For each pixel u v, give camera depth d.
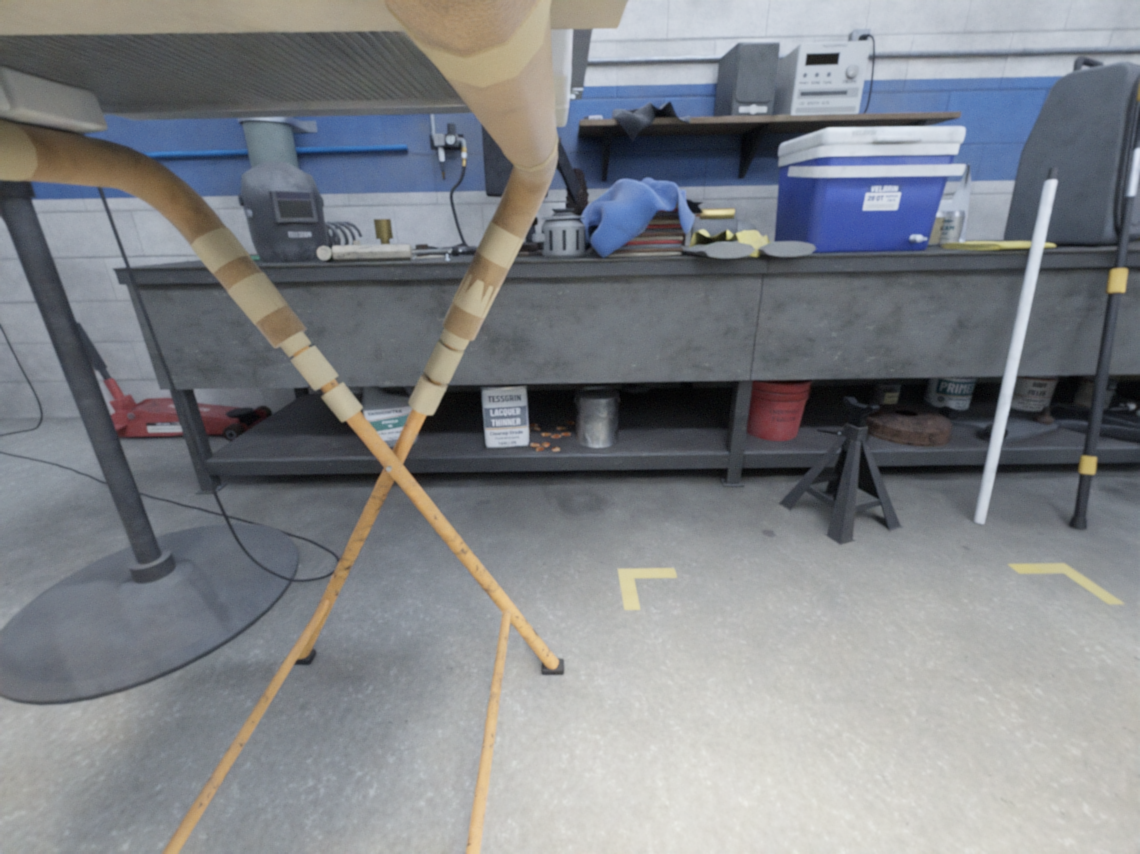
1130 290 1.548
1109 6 1.995
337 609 1.276
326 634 1.198
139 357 2.532
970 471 1.910
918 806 0.824
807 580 1.347
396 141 2.177
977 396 2.326
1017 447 1.808
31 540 1.590
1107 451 1.790
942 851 0.765
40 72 0.536
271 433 2.055
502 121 0.294
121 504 1.210
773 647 1.137
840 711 0.986
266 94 0.638
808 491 1.633
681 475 1.921
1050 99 1.613
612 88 2.103
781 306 1.570
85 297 2.424
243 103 0.674
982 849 0.766
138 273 1.515
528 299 1.565
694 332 1.600
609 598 1.296
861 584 1.329
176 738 0.958
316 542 1.540
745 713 0.986
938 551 1.454
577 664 1.103
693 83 2.095
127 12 0.282
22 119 0.543
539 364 1.640
